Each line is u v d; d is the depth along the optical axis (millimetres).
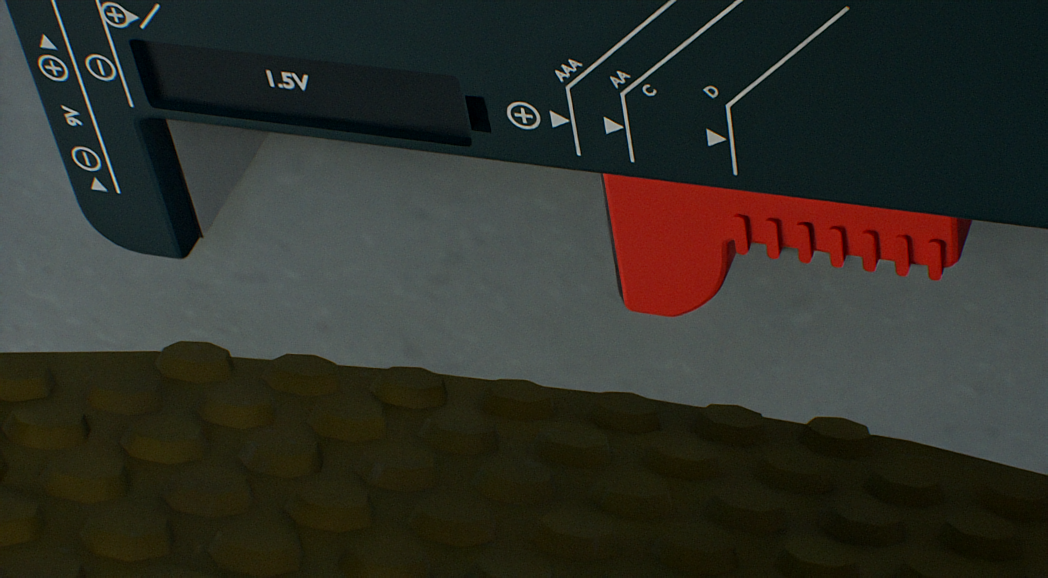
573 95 211
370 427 92
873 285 247
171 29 222
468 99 217
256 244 275
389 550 81
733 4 198
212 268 280
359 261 271
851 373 257
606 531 85
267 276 278
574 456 92
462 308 270
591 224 254
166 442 88
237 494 85
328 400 94
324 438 92
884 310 249
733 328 258
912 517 92
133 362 97
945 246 212
